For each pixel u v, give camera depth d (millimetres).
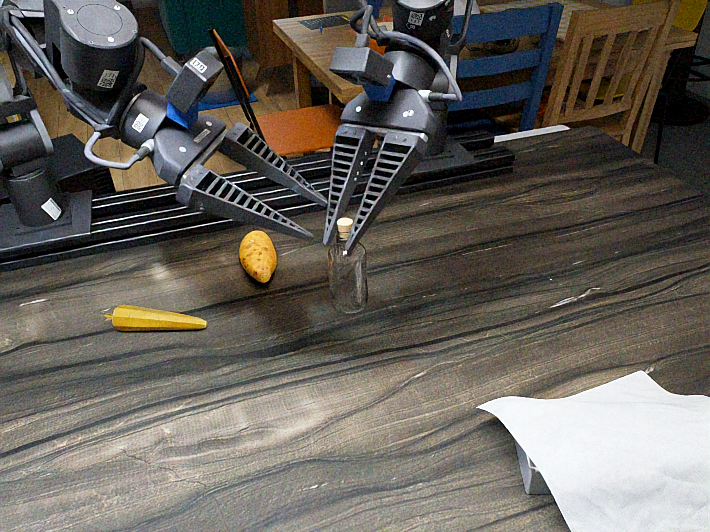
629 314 776
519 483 582
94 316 793
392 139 567
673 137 3171
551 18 1767
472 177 1061
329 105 2455
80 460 613
